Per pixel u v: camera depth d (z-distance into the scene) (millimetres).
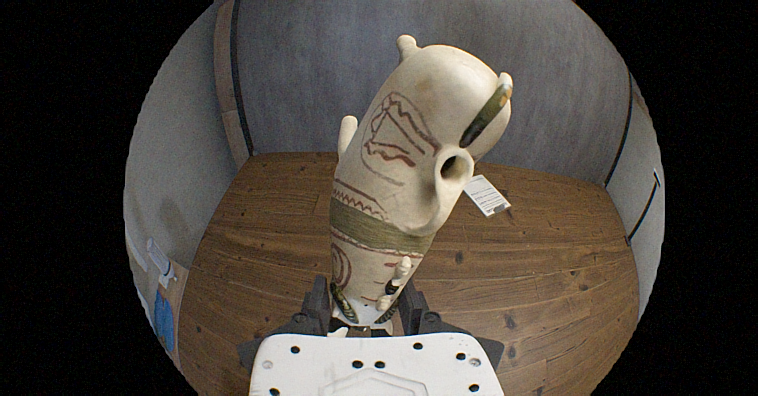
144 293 330
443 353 80
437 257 531
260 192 649
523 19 395
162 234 664
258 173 711
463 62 83
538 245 555
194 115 846
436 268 511
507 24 428
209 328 332
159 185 630
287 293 445
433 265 516
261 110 667
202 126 961
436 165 98
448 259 528
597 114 553
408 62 96
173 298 533
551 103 590
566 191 728
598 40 280
